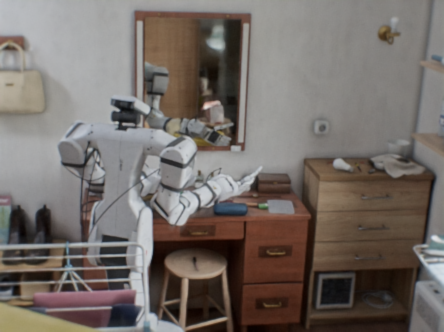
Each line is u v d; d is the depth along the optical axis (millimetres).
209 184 2791
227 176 2915
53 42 3118
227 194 2844
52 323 368
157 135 2399
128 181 2442
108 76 3204
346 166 3266
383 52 3371
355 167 3355
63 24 3100
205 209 3115
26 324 361
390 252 3406
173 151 2355
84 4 3086
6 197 3286
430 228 3369
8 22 3061
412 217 3362
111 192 2470
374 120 3477
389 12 3312
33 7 3057
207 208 3129
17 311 381
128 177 2439
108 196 2476
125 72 3210
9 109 3063
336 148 3494
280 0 3214
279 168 3481
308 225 3427
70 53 3144
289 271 3177
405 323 3584
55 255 3222
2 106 3054
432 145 2887
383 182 3278
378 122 3484
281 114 3392
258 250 3118
